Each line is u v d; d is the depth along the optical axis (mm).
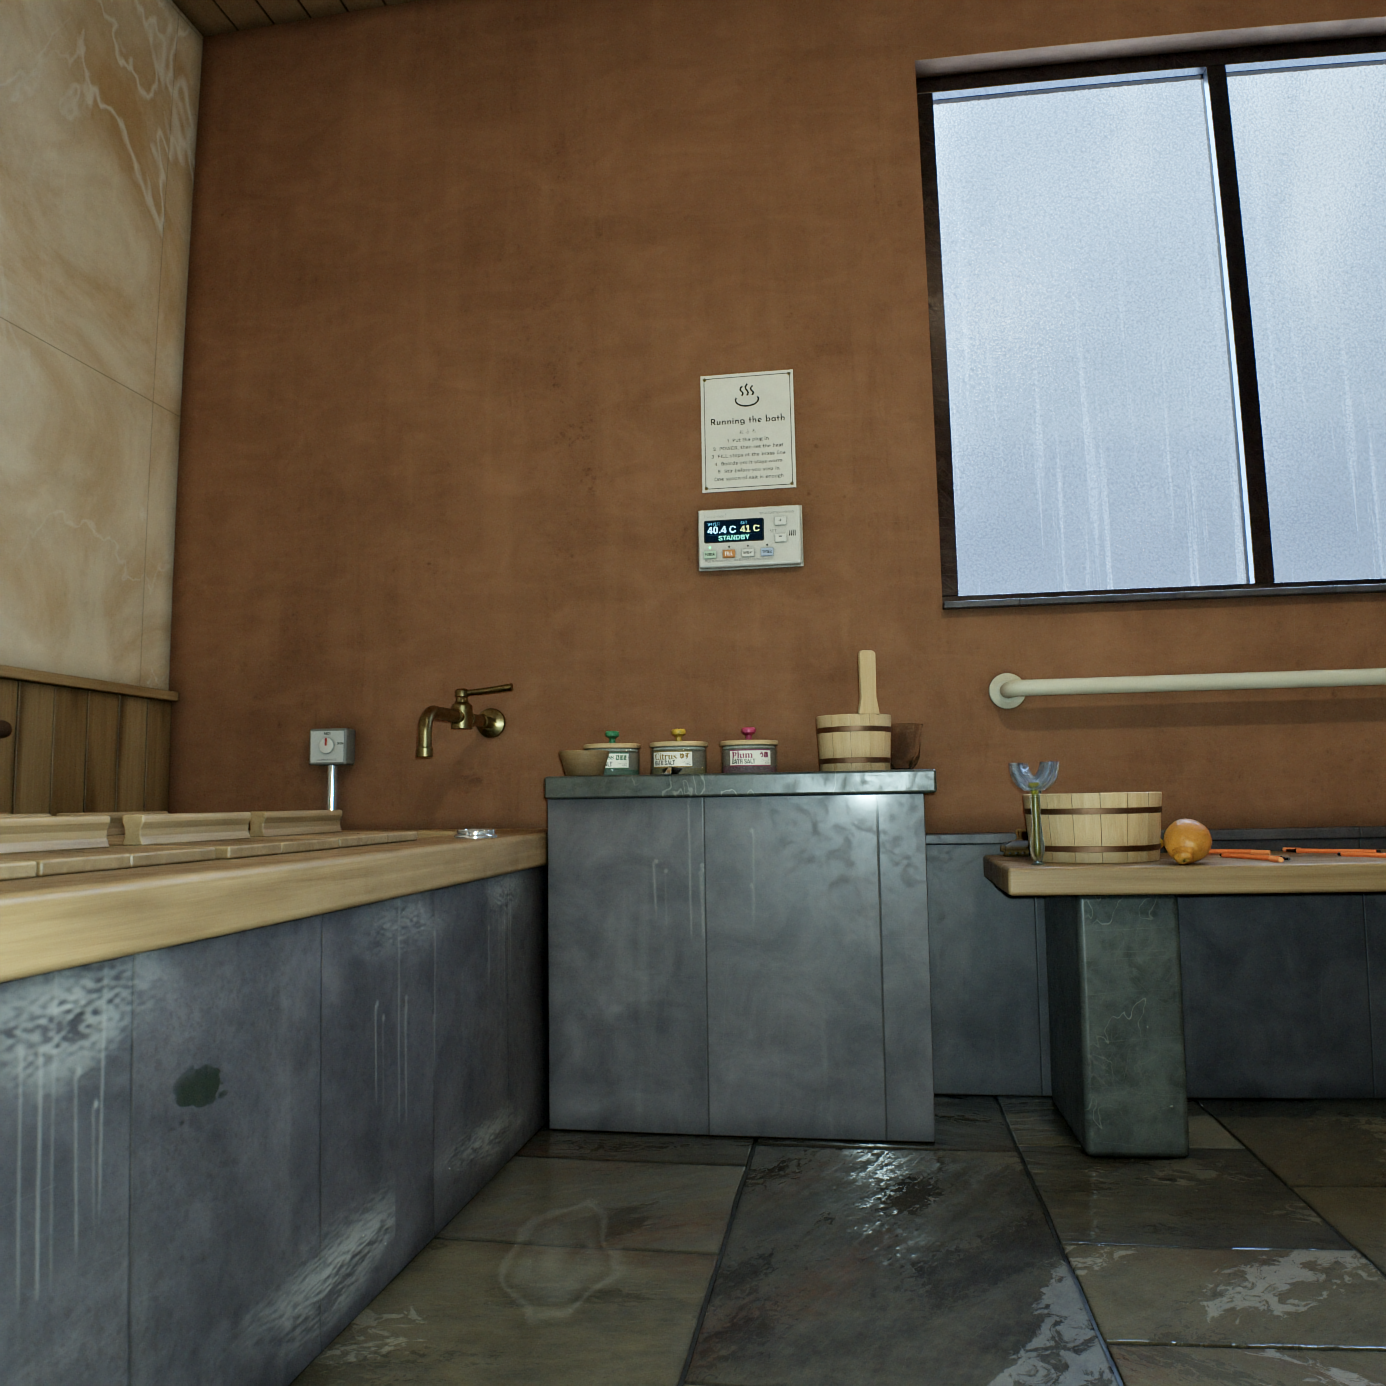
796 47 2295
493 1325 1130
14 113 1953
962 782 2080
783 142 2277
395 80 2456
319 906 1083
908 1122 1720
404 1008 1302
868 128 2248
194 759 2363
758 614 2182
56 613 2051
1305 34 2149
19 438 1964
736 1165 1633
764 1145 1729
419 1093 1335
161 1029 845
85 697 2109
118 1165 786
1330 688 1983
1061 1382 992
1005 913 2004
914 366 2179
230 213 2494
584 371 2300
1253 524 2093
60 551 2066
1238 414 2132
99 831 1070
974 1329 1102
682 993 1803
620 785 1837
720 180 2293
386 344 2387
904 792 1758
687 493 2233
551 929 1852
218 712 2365
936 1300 1168
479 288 2363
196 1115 885
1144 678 1975
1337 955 1898
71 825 1027
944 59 2243
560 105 2376
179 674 2391
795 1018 1767
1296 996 1902
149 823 1134
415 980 1337
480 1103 1544
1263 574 2080
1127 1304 1144
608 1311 1160
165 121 2414
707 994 1796
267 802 2323
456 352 2356
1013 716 2076
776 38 2305
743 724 2164
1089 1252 1279
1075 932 1667
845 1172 1589
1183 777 2012
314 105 2487
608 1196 1505
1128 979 1630
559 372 2309
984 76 2279
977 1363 1033
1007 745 2073
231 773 2345
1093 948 1644
